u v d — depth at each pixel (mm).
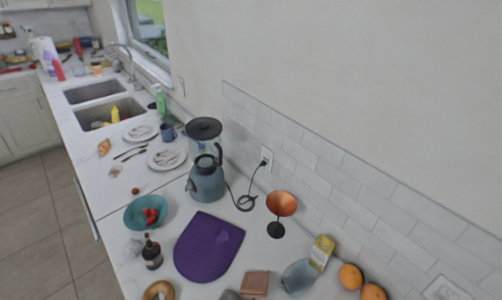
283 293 789
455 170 525
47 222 1893
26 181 2214
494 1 404
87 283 1559
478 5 419
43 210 1978
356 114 658
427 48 493
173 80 1522
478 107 463
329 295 791
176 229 954
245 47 910
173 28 1297
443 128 517
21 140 2307
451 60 470
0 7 2038
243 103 1029
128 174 1180
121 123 1531
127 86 1964
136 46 2112
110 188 1104
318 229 925
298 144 858
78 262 1662
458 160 515
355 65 616
